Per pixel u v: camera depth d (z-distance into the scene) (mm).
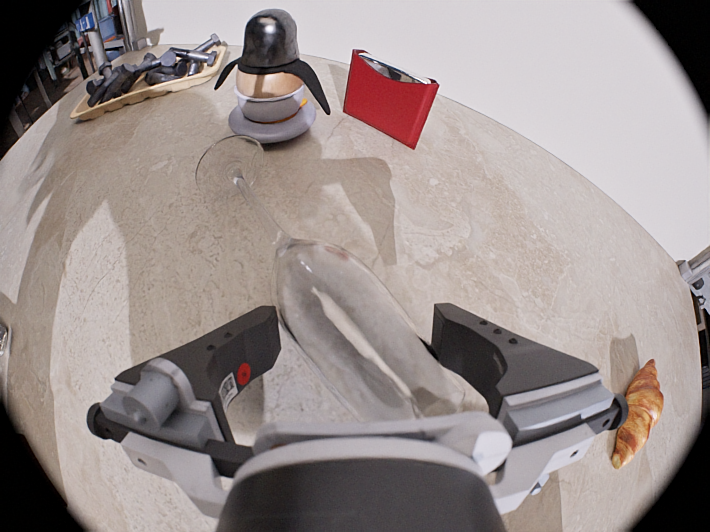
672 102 162
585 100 257
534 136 347
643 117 214
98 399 123
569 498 132
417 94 223
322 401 158
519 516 127
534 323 206
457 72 323
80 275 159
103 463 102
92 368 131
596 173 332
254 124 229
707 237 240
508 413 62
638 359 205
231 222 206
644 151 249
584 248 265
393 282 204
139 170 218
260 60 174
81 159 215
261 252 198
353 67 237
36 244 157
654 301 256
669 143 207
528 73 275
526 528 121
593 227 290
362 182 245
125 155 225
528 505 131
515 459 51
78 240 172
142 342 151
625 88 204
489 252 232
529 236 252
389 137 285
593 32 174
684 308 274
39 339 123
